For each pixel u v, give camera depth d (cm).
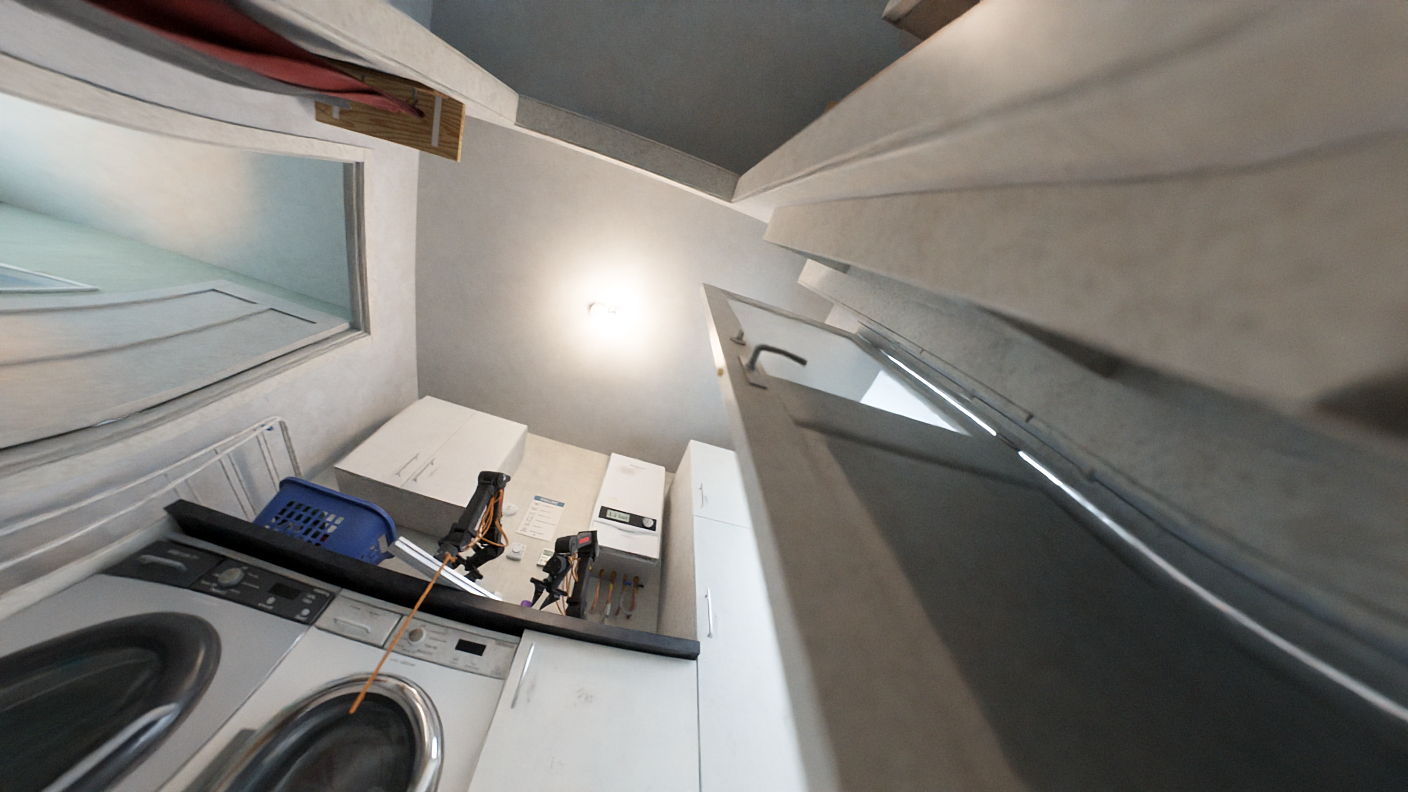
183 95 75.4
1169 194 16.9
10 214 166.5
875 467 52.1
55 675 59.5
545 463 233.9
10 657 57.0
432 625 90.8
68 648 58.9
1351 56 9.5
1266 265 13.2
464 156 170.0
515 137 166.6
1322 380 11.5
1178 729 24.3
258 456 126.7
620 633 102.3
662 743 83.5
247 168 166.5
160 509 94.5
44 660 57.8
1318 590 24.7
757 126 164.7
